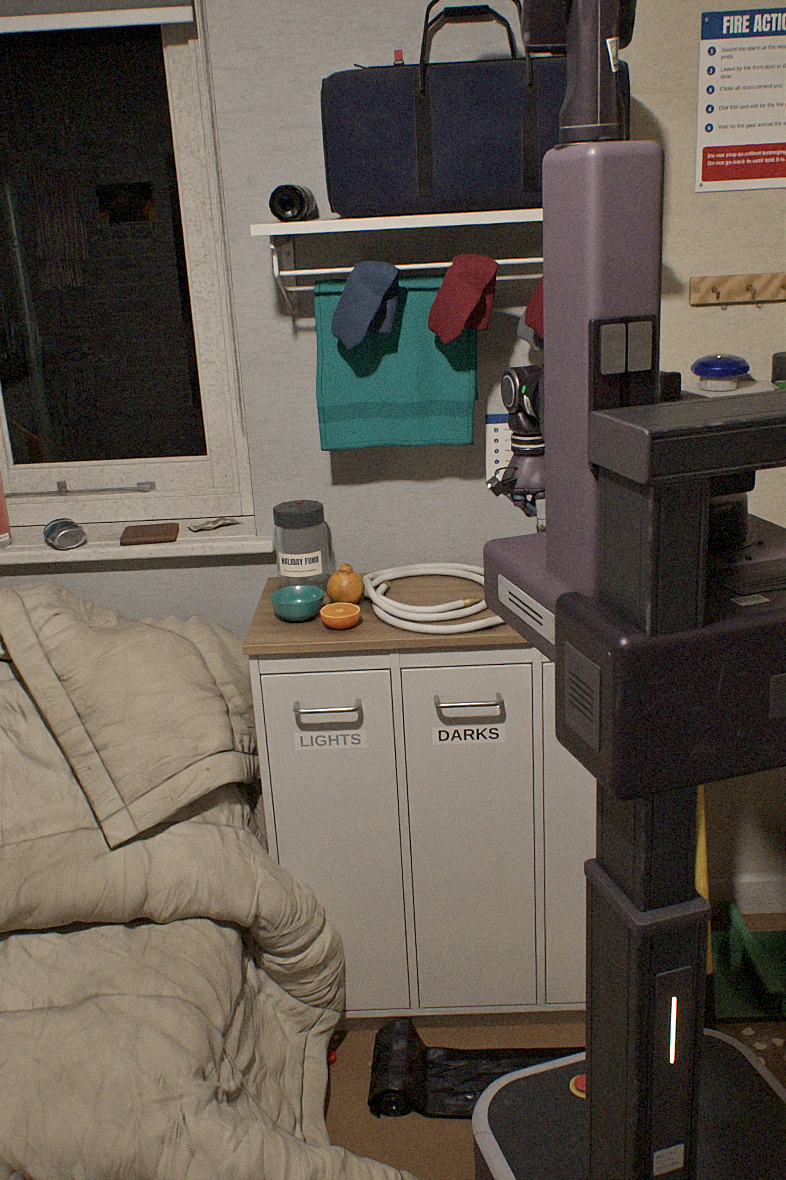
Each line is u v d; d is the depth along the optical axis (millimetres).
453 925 2154
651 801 1081
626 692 1028
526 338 2060
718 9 1972
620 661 1020
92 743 1968
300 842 2098
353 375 2073
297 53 2003
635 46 1993
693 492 990
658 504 984
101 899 1889
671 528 994
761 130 2032
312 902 2086
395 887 2128
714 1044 1838
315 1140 1962
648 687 1032
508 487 1726
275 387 2199
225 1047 1840
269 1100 1930
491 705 1958
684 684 1043
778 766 1110
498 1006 2217
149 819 1930
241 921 1971
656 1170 1211
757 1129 1670
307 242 2109
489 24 1984
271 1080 1971
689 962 1137
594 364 1040
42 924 1896
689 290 2123
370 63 2007
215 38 1997
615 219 1009
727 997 2305
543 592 1199
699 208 2081
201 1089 1653
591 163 991
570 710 1133
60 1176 1546
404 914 2158
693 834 1108
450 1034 2249
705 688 1052
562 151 1039
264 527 2293
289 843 2099
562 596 1132
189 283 2317
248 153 2059
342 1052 2217
